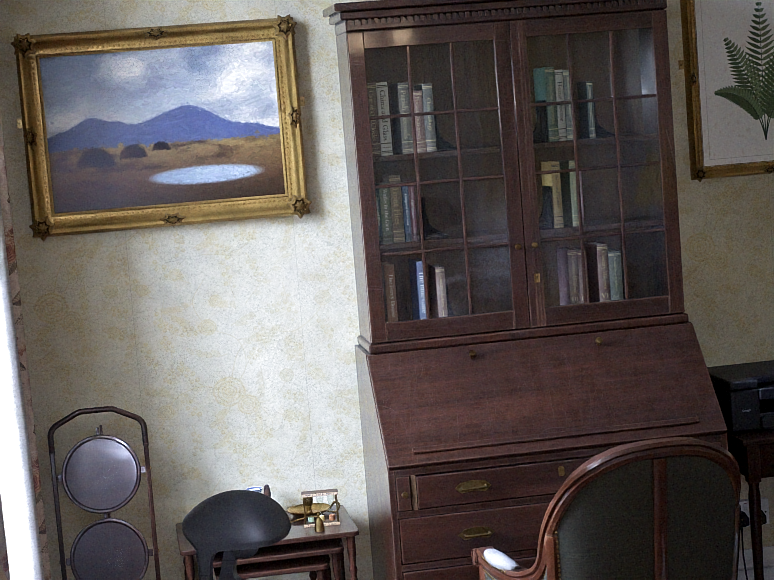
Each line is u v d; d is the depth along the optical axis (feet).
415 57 17.999
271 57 17.832
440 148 17.602
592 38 18.274
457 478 16.750
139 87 17.651
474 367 17.349
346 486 18.451
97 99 17.597
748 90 18.662
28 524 16.022
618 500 13.559
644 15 17.514
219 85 17.775
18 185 17.627
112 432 18.009
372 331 17.377
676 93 18.618
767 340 19.039
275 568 17.069
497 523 16.855
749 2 18.573
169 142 17.750
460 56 18.071
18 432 15.944
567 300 18.038
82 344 17.876
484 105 18.159
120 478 17.286
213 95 17.775
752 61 18.639
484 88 18.143
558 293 18.473
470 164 18.194
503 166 17.434
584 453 16.939
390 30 17.126
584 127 17.945
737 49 18.600
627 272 18.571
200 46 17.709
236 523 7.480
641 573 13.729
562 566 13.717
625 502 13.573
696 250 18.816
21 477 15.972
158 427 18.079
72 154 17.608
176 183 17.799
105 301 17.872
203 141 17.803
